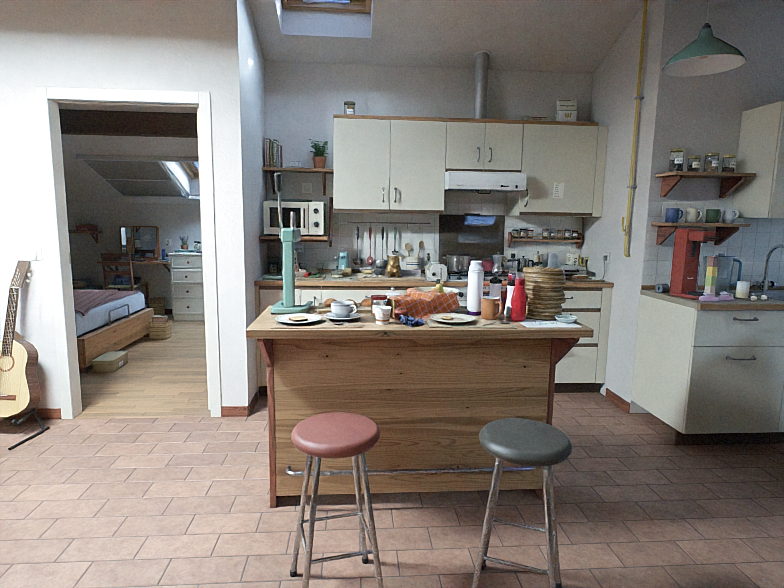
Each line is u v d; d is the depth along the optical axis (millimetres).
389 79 4026
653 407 3286
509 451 1567
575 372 3890
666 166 3332
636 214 3494
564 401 3791
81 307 4452
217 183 3180
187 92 3079
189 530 2159
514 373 2331
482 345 2300
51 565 1931
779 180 3058
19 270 3115
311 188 4096
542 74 4111
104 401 3641
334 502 2390
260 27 3589
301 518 1835
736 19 3227
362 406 2299
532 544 2101
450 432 2350
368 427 1717
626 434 3212
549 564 1591
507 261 4051
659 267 3424
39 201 3116
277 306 2271
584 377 3902
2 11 2949
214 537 2115
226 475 2624
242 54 3186
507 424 1760
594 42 3782
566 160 3897
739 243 3442
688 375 2947
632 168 3478
